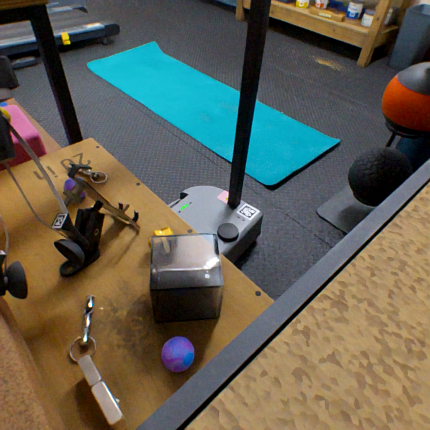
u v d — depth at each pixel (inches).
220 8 139.05
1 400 10.54
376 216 3.61
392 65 102.52
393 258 3.22
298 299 2.84
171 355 13.39
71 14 105.46
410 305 2.86
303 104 82.83
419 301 2.90
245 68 33.11
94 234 17.10
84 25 98.33
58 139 66.74
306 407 2.26
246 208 46.70
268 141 69.75
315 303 2.83
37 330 15.15
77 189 15.54
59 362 14.22
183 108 77.72
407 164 46.37
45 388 12.76
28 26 95.68
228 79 90.73
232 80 90.41
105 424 12.73
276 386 2.35
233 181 43.74
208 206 46.56
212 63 97.87
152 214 20.65
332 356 2.52
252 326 2.64
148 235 19.44
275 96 85.08
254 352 2.53
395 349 2.58
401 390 2.37
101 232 19.41
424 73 37.61
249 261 48.00
